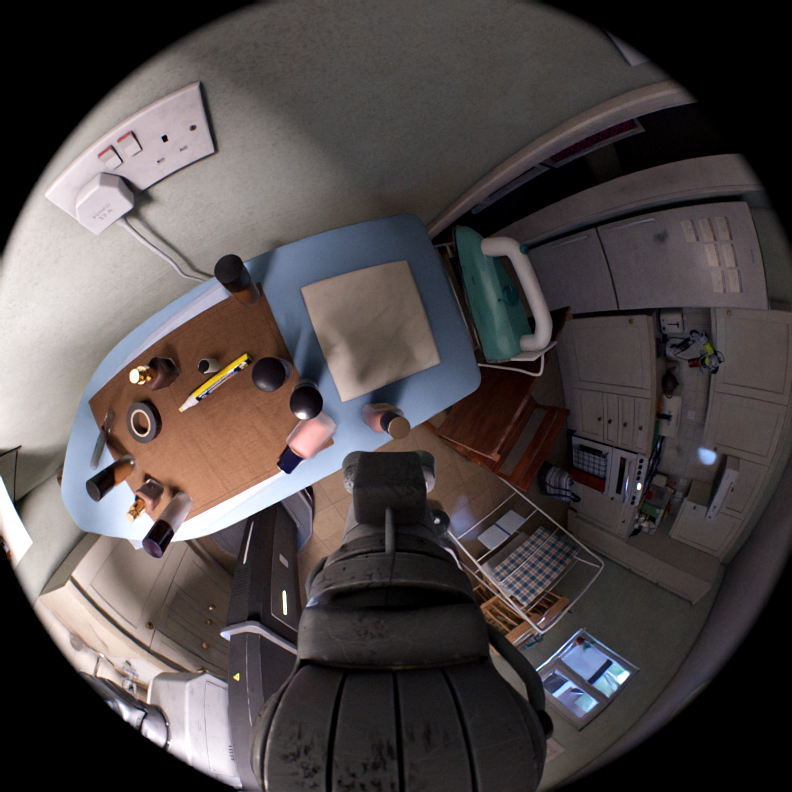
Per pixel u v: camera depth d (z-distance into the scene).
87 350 0.194
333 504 1.290
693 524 0.950
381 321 0.364
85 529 0.166
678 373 1.097
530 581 0.996
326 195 0.287
